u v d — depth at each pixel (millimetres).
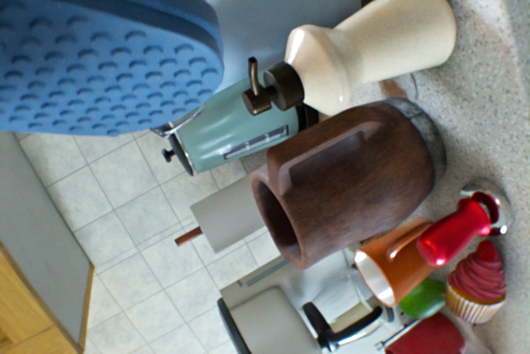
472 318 349
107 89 62
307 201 338
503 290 346
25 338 471
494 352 447
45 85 55
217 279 898
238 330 629
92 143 744
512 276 356
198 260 872
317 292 746
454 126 345
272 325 611
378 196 348
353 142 353
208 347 930
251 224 730
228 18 311
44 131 70
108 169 765
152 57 55
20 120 62
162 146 794
